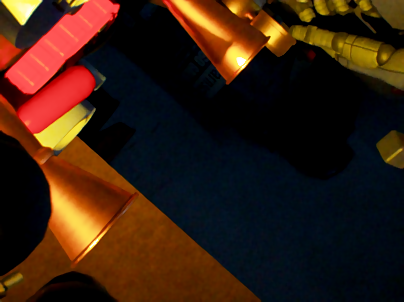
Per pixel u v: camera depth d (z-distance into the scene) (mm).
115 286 1059
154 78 3899
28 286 1020
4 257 75
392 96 3798
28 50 572
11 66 566
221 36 531
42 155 343
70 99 502
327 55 3876
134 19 3493
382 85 3785
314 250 3921
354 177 4129
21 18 389
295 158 4040
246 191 3888
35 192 76
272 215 3898
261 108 3460
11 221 74
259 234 3843
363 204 4098
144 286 1073
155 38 3502
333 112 3491
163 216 1112
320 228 3969
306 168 4045
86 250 334
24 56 559
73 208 337
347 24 819
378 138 4110
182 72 3572
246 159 3941
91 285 84
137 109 3818
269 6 3878
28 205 75
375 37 792
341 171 3731
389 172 4214
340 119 3502
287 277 3826
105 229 333
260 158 3970
